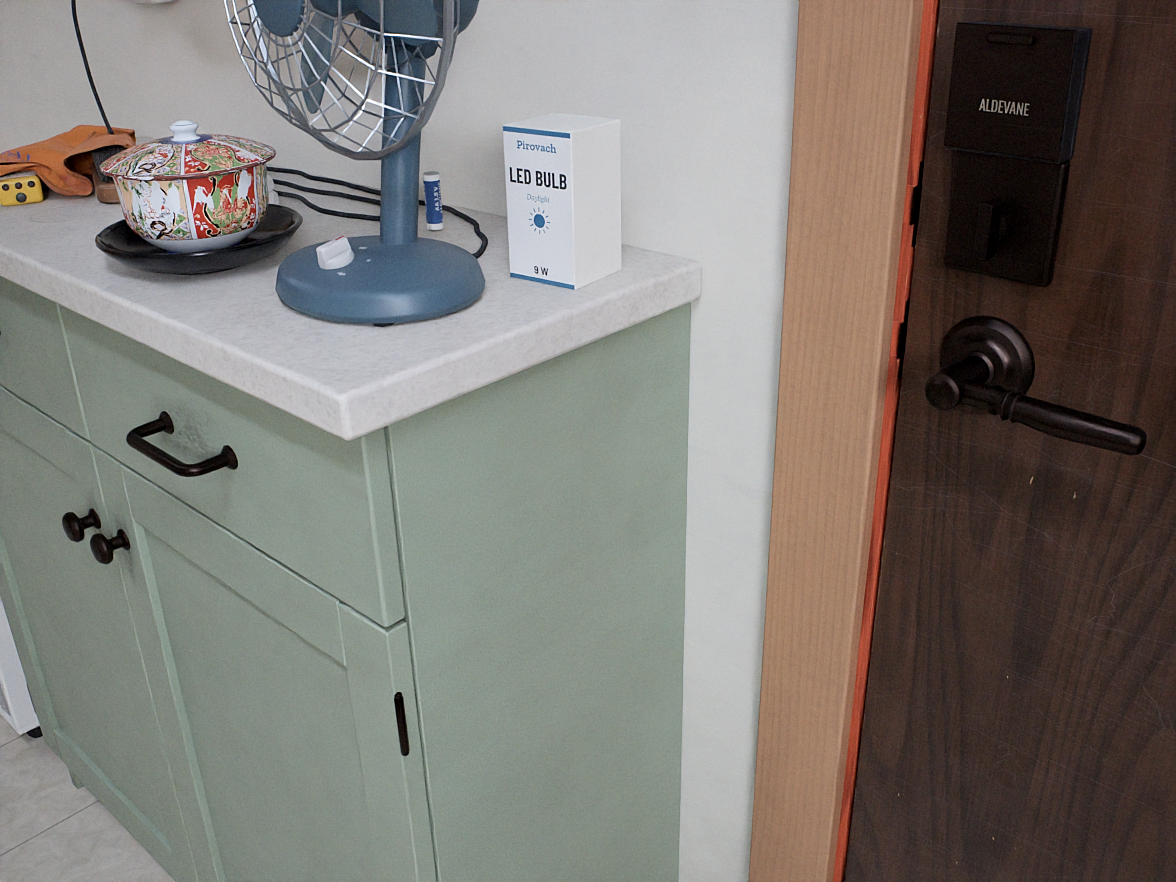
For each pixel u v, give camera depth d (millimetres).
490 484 787
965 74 662
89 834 1537
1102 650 756
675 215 887
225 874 1221
